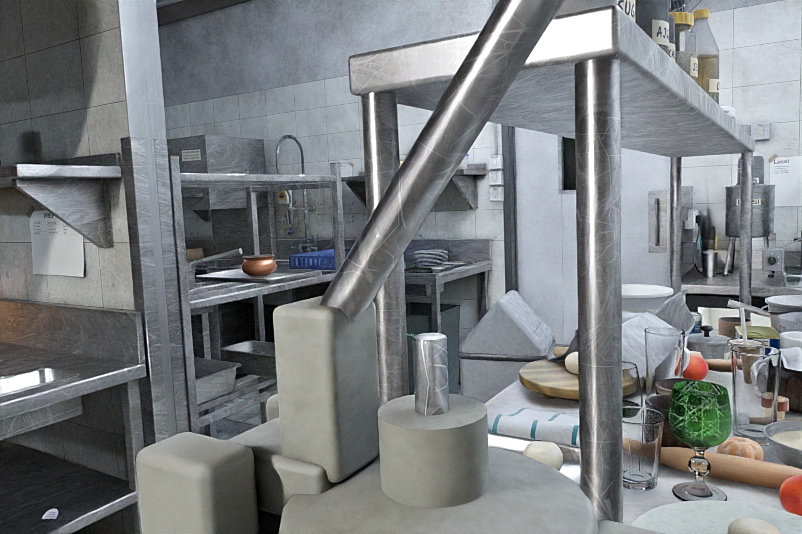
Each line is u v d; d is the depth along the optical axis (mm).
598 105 445
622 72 496
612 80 444
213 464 186
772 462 942
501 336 2655
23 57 2021
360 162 4608
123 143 1798
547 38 454
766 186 3110
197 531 185
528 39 155
